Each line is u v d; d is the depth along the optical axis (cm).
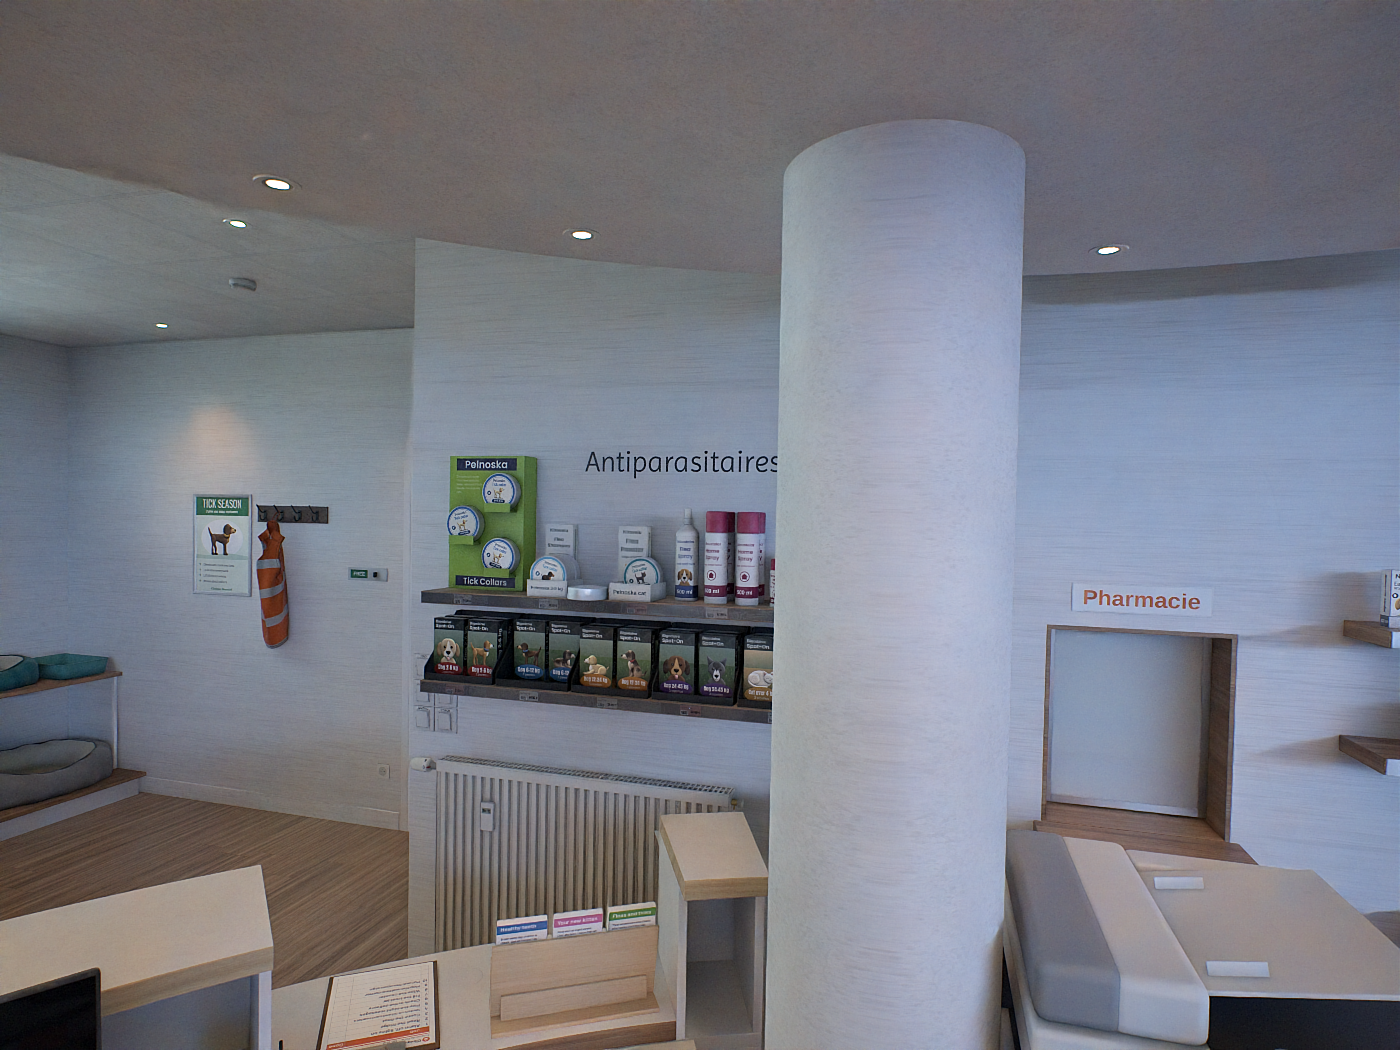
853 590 121.4
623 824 246.2
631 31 97.4
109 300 401.6
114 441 511.0
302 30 98.5
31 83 112.2
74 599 523.2
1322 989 111.9
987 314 120.3
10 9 95.4
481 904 261.4
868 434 120.1
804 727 127.5
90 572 518.8
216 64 106.4
